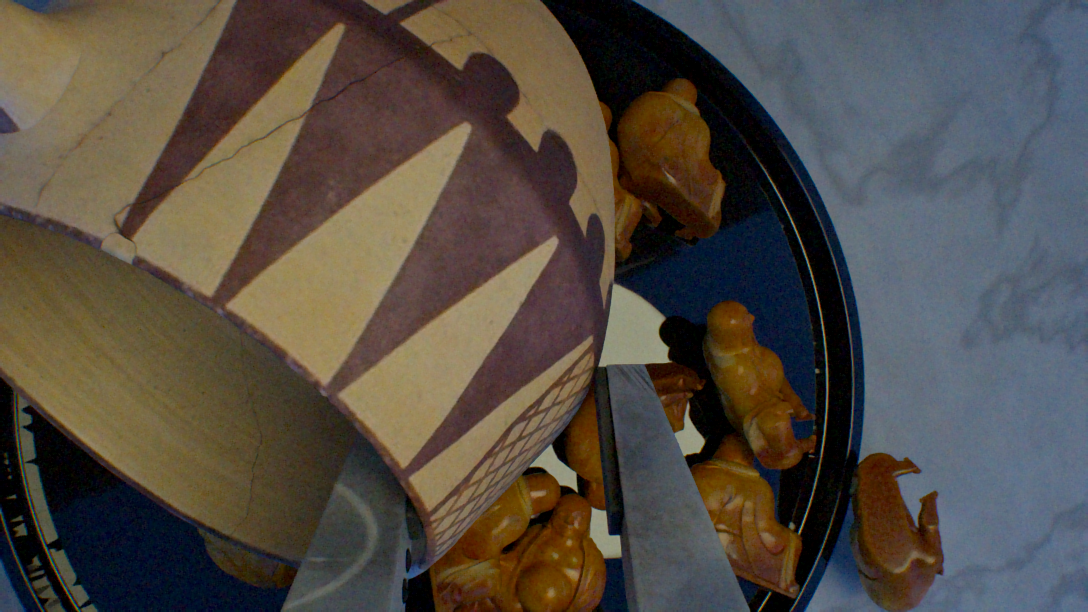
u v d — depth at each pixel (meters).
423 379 0.115
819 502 0.366
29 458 0.336
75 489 0.337
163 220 0.104
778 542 0.340
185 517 0.181
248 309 0.103
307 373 0.106
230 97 0.110
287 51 0.112
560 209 0.129
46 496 0.336
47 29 0.110
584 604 0.329
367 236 0.110
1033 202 0.398
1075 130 0.403
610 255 0.150
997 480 0.385
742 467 0.346
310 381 0.107
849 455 0.355
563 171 0.132
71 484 0.337
